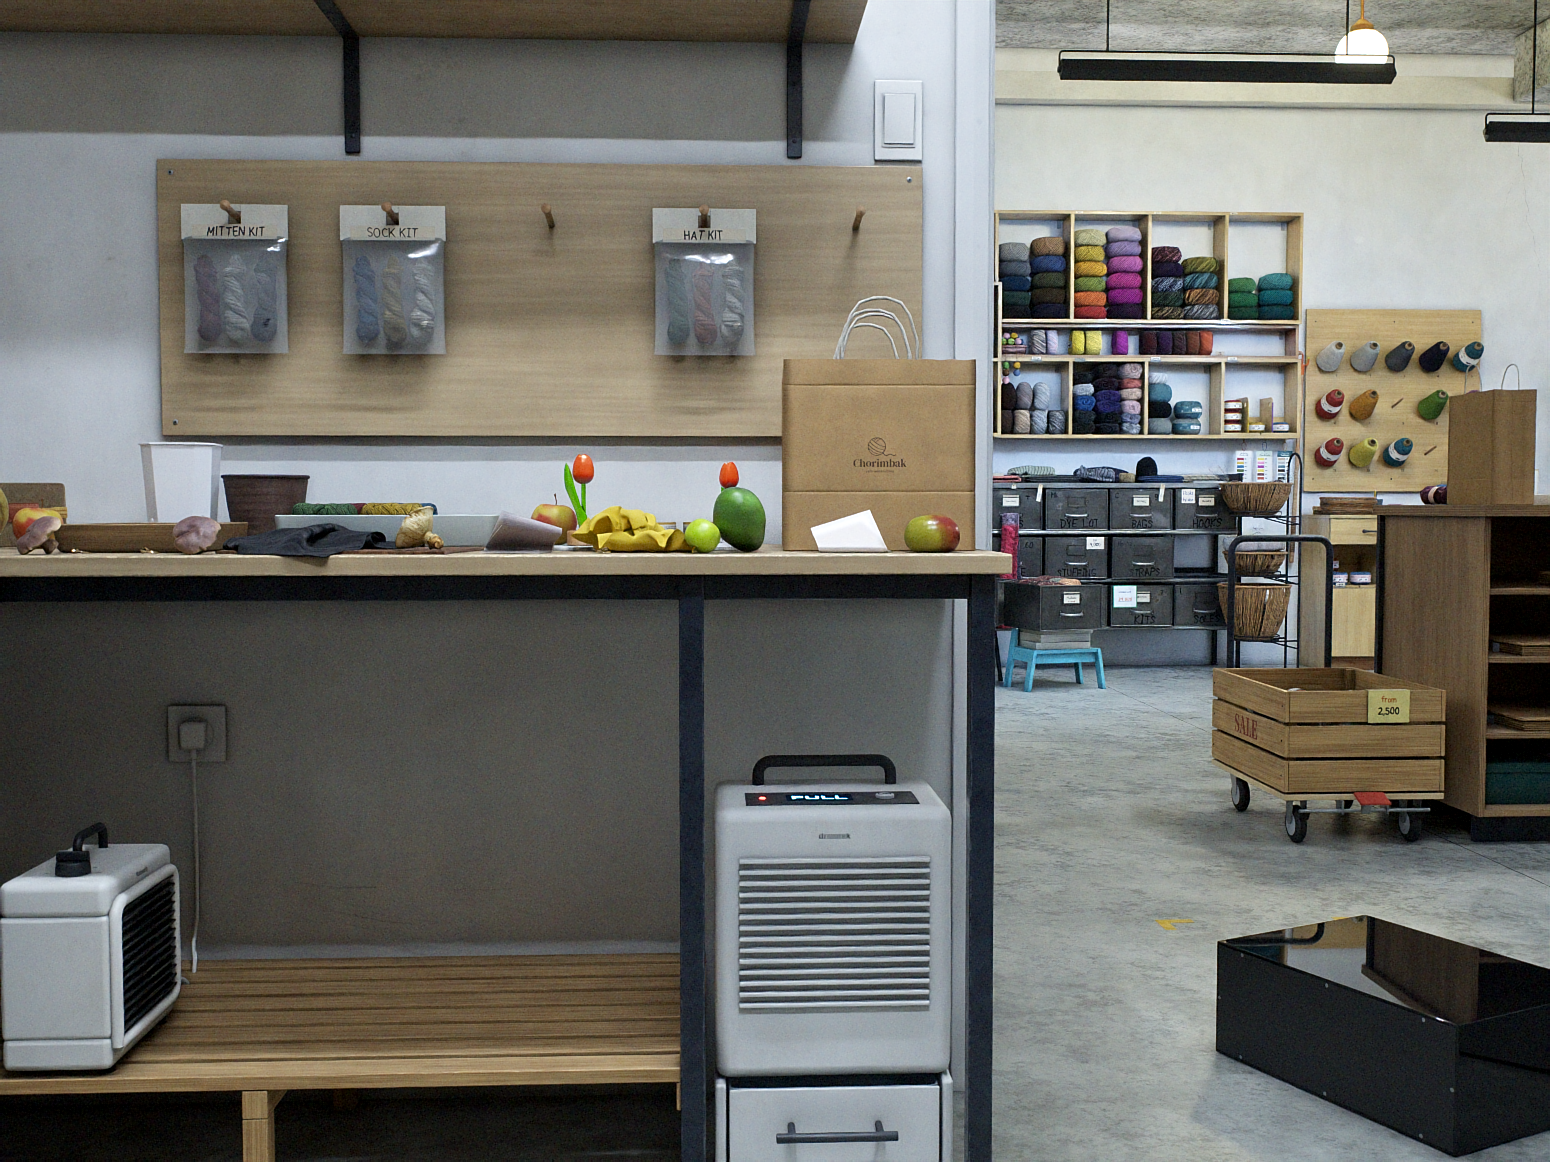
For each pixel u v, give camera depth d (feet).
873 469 6.195
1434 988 7.316
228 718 7.378
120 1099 7.445
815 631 7.498
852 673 7.518
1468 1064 6.832
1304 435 27.869
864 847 6.204
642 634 7.457
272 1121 5.994
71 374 7.260
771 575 5.917
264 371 7.246
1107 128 27.485
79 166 7.214
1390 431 27.920
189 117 7.227
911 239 7.366
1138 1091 7.601
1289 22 25.888
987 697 5.965
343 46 7.229
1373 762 13.019
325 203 7.221
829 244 7.348
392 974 7.195
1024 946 10.106
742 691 7.495
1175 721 20.674
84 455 7.282
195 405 7.238
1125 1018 8.684
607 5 6.792
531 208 7.270
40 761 7.344
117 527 5.985
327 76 7.249
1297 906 11.113
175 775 7.379
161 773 7.375
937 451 6.196
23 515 6.554
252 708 7.381
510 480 7.388
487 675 7.429
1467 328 27.895
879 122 7.366
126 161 7.223
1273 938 8.163
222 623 7.354
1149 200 27.587
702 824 5.935
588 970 7.256
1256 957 7.868
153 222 7.244
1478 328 27.905
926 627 7.524
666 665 7.470
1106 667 27.609
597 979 7.117
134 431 7.288
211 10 6.857
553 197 7.272
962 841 7.541
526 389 7.311
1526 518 14.841
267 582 5.821
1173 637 28.013
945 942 6.249
